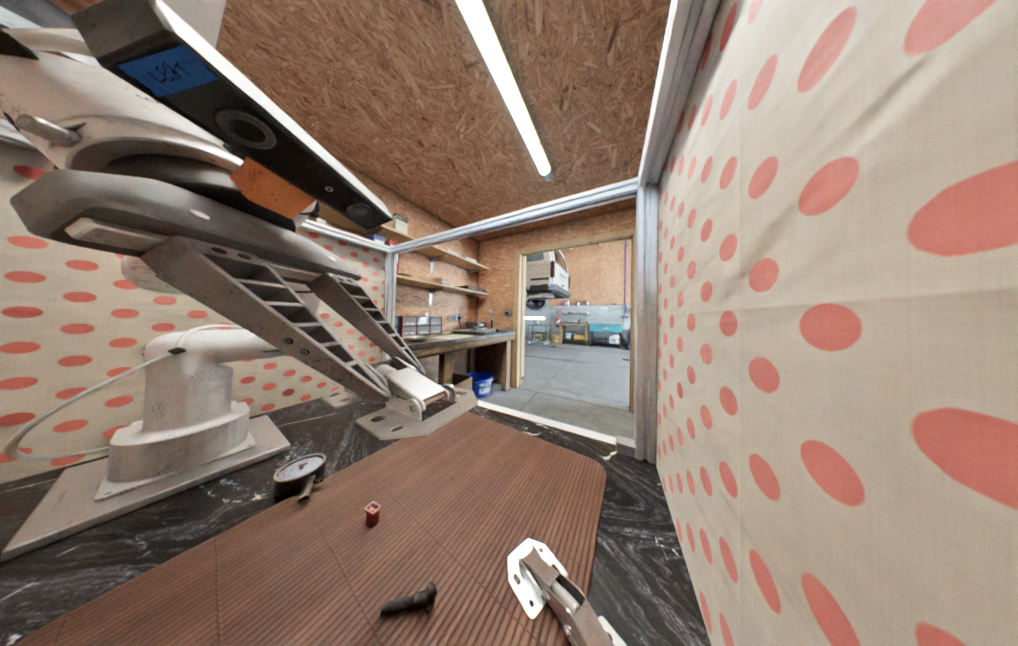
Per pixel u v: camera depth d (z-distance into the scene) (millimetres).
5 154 285
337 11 639
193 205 94
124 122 97
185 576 185
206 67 72
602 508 261
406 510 251
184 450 297
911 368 53
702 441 171
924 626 50
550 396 1991
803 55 84
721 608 139
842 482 68
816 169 78
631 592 181
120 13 64
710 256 161
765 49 105
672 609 171
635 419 361
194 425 315
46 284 307
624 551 213
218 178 111
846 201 68
